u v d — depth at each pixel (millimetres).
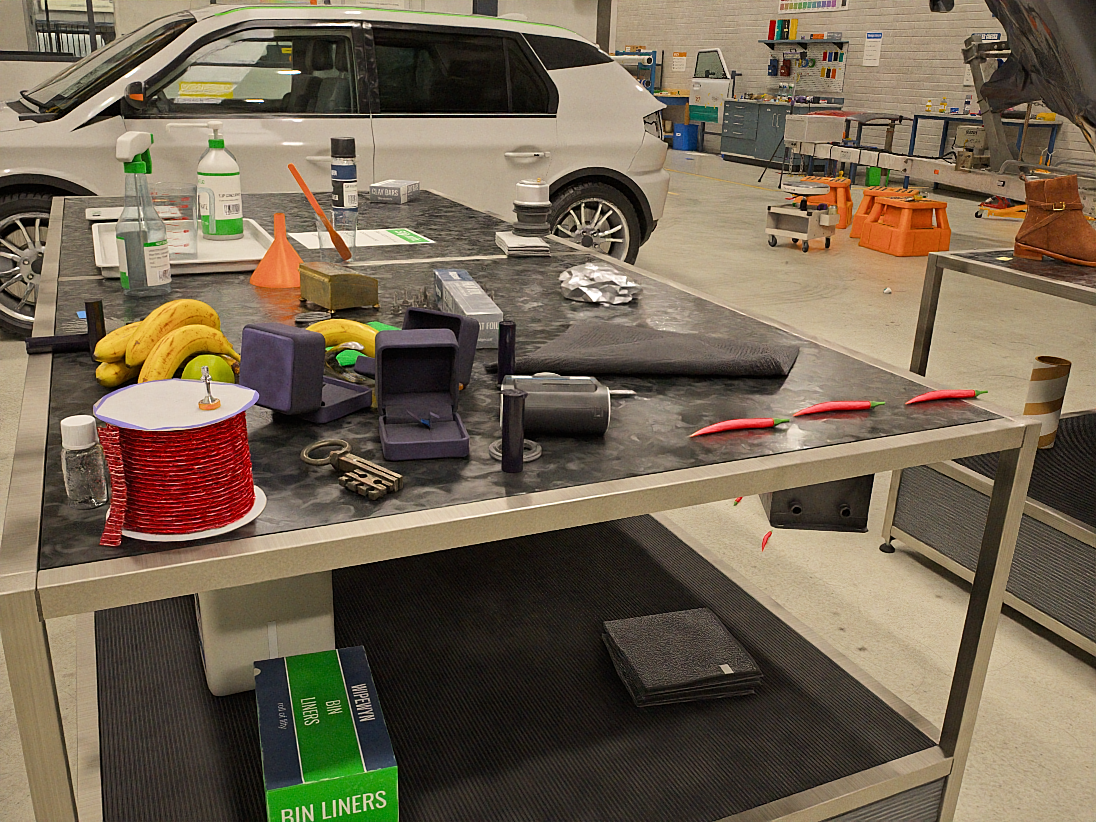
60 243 2101
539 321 1587
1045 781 1780
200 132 4282
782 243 7482
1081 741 1893
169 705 1403
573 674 1513
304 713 1210
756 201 9946
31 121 4089
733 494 1018
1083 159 10027
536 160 4983
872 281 6190
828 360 1427
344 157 2382
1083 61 6135
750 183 11603
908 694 2024
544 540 1938
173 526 831
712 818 1227
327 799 1111
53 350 1327
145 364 1150
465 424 1120
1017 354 4629
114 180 4195
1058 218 2281
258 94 8009
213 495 838
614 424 1137
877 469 1098
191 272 1834
